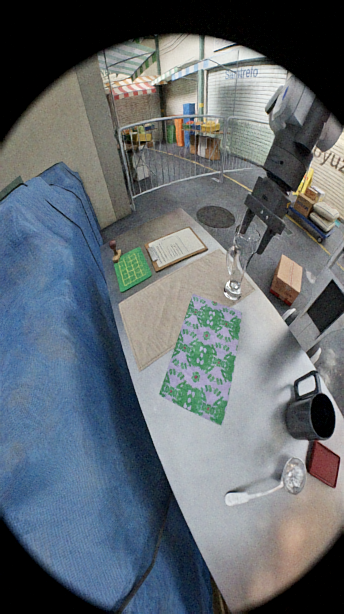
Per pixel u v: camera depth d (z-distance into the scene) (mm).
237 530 214
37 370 248
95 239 1238
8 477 168
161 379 369
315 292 349
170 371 374
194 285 487
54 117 909
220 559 191
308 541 171
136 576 149
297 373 339
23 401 208
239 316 426
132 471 355
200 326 421
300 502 213
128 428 485
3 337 257
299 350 365
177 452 297
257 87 2203
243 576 168
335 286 309
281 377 342
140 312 458
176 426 321
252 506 231
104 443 291
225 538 210
